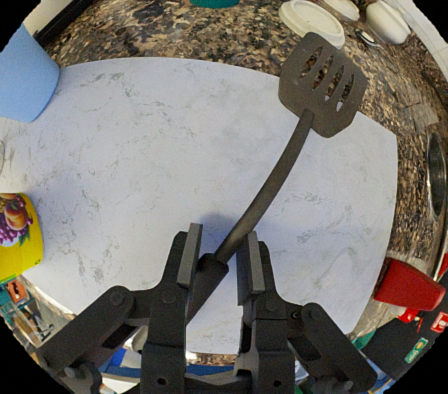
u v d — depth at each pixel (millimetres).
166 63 100
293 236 106
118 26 99
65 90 90
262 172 105
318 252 108
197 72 102
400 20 67
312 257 108
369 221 114
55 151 90
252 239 83
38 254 77
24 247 61
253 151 105
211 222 101
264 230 104
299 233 107
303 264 107
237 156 104
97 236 93
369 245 114
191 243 74
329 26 110
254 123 105
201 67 103
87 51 95
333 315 110
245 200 104
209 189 102
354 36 128
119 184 96
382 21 98
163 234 98
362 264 113
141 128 98
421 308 53
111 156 95
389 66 134
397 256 125
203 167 101
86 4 84
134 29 101
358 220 113
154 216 98
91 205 93
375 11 94
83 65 92
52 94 88
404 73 141
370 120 118
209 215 101
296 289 106
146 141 98
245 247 79
